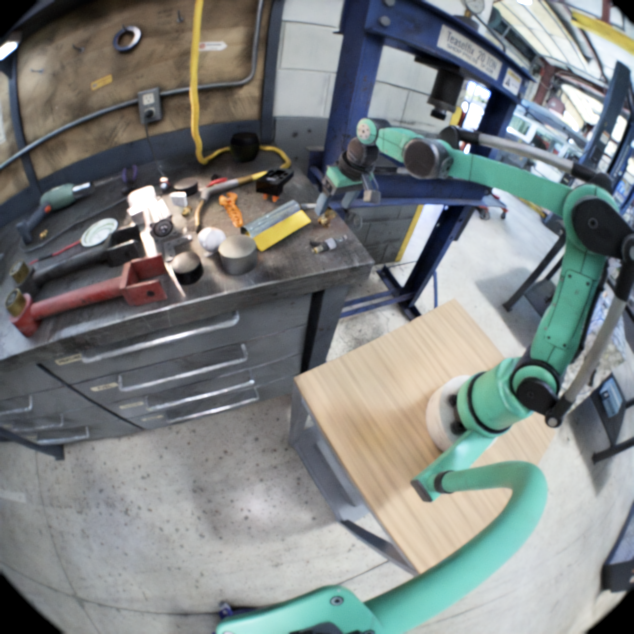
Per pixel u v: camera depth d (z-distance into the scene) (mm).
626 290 99
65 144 441
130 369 463
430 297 1725
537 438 377
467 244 2278
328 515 855
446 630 390
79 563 339
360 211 1371
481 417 298
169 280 385
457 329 533
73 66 248
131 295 322
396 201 768
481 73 457
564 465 980
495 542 65
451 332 525
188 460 907
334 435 368
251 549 709
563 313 186
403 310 1609
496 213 3031
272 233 473
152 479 806
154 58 409
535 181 180
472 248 2251
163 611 361
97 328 308
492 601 467
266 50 543
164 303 356
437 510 298
